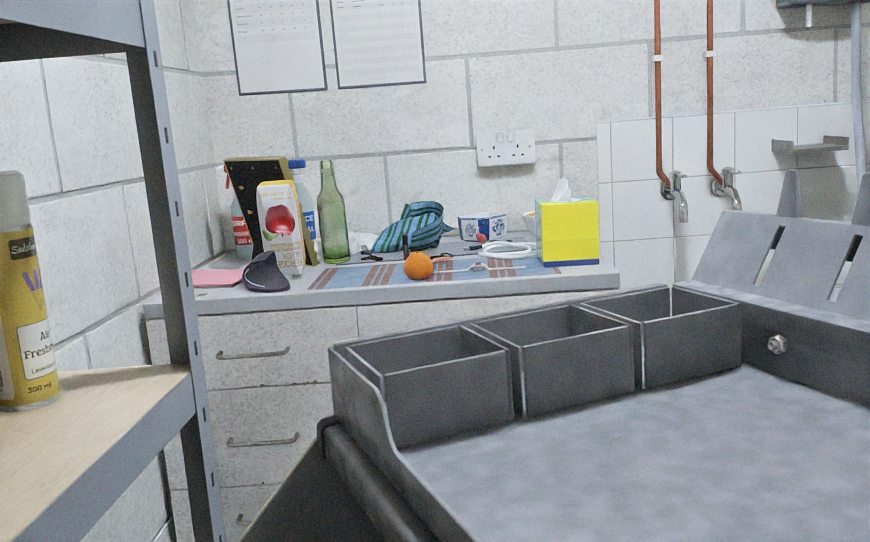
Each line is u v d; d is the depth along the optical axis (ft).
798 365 2.120
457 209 6.606
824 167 6.464
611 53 6.346
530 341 2.316
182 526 5.128
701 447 1.770
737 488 1.576
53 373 2.529
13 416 2.413
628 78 6.379
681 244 6.602
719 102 6.398
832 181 6.478
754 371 2.229
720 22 6.285
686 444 1.791
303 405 4.957
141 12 2.519
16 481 1.942
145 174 2.726
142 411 2.376
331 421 2.104
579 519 1.499
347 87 6.429
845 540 1.366
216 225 6.518
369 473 1.800
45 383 2.494
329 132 6.512
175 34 5.899
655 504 1.536
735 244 2.482
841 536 1.379
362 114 6.479
